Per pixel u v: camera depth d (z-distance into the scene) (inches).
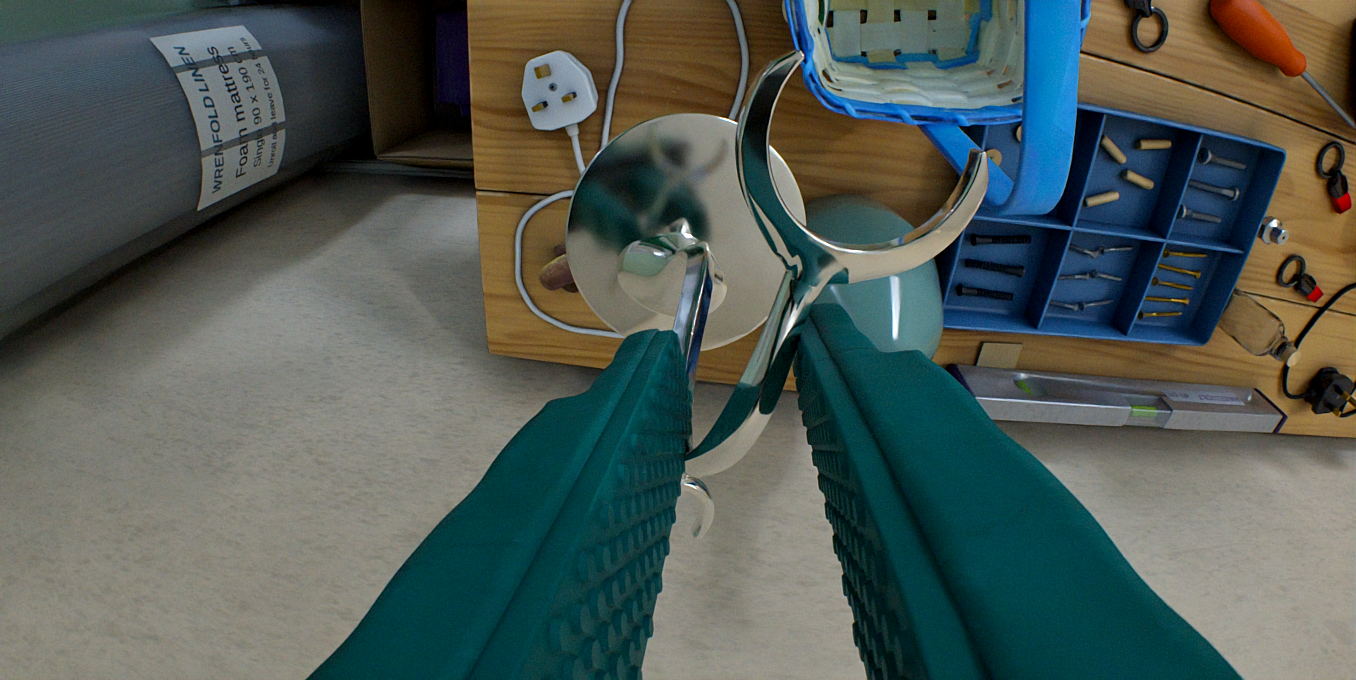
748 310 8.22
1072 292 16.25
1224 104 12.45
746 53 14.34
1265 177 12.48
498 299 19.52
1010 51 11.25
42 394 17.41
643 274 7.76
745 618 13.06
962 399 2.20
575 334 19.81
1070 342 17.26
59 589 10.92
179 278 26.75
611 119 15.94
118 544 12.60
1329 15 10.21
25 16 22.03
